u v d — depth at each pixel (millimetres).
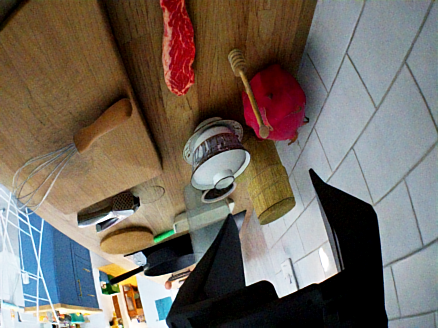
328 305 77
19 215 1878
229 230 170
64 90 226
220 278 139
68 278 1959
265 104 331
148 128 375
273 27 312
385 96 220
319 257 478
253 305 92
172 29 252
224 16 274
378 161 257
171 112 376
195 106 387
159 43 271
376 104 240
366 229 86
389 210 246
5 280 2159
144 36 254
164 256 882
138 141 358
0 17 123
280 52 356
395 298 236
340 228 94
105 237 644
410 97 179
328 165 386
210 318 99
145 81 307
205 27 278
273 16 296
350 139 311
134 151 372
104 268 4546
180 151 469
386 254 258
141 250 866
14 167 258
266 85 333
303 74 398
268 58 359
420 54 148
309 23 323
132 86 303
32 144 252
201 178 413
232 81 373
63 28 172
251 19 291
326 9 282
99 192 419
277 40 334
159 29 255
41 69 187
